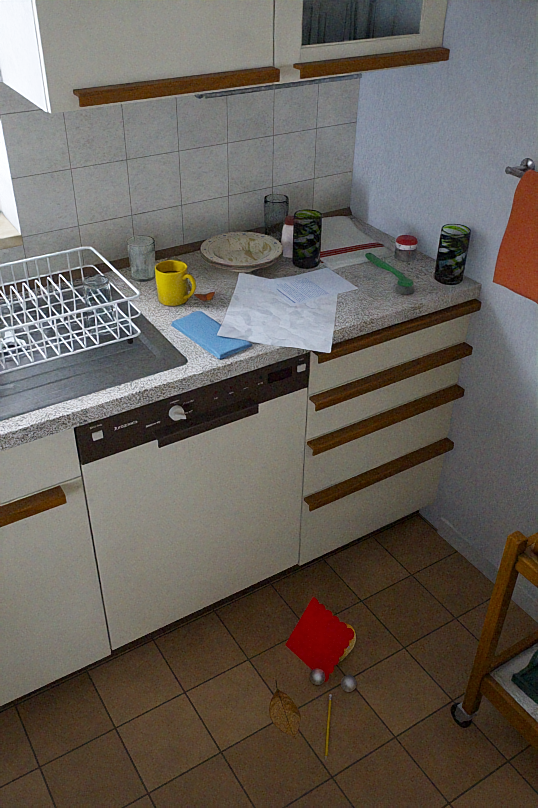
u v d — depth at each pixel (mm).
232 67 1656
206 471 1877
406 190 2212
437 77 1982
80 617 1894
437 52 1892
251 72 1652
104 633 1972
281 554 2219
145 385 1636
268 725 1978
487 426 2216
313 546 2286
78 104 1519
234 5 1590
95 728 1963
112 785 1842
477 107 1899
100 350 1759
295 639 2169
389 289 2030
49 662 1914
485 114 1884
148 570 1943
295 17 1677
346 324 1870
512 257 1841
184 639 2195
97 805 1802
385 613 2284
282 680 2089
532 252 1779
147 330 1825
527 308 1955
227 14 1592
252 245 2172
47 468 1612
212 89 1620
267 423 1910
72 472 1654
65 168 1899
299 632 2167
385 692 2064
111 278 2057
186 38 1570
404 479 2372
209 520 1974
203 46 1598
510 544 1587
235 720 1989
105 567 1854
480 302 2079
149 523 1860
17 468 1571
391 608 2300
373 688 2073
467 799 1828
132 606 1979
